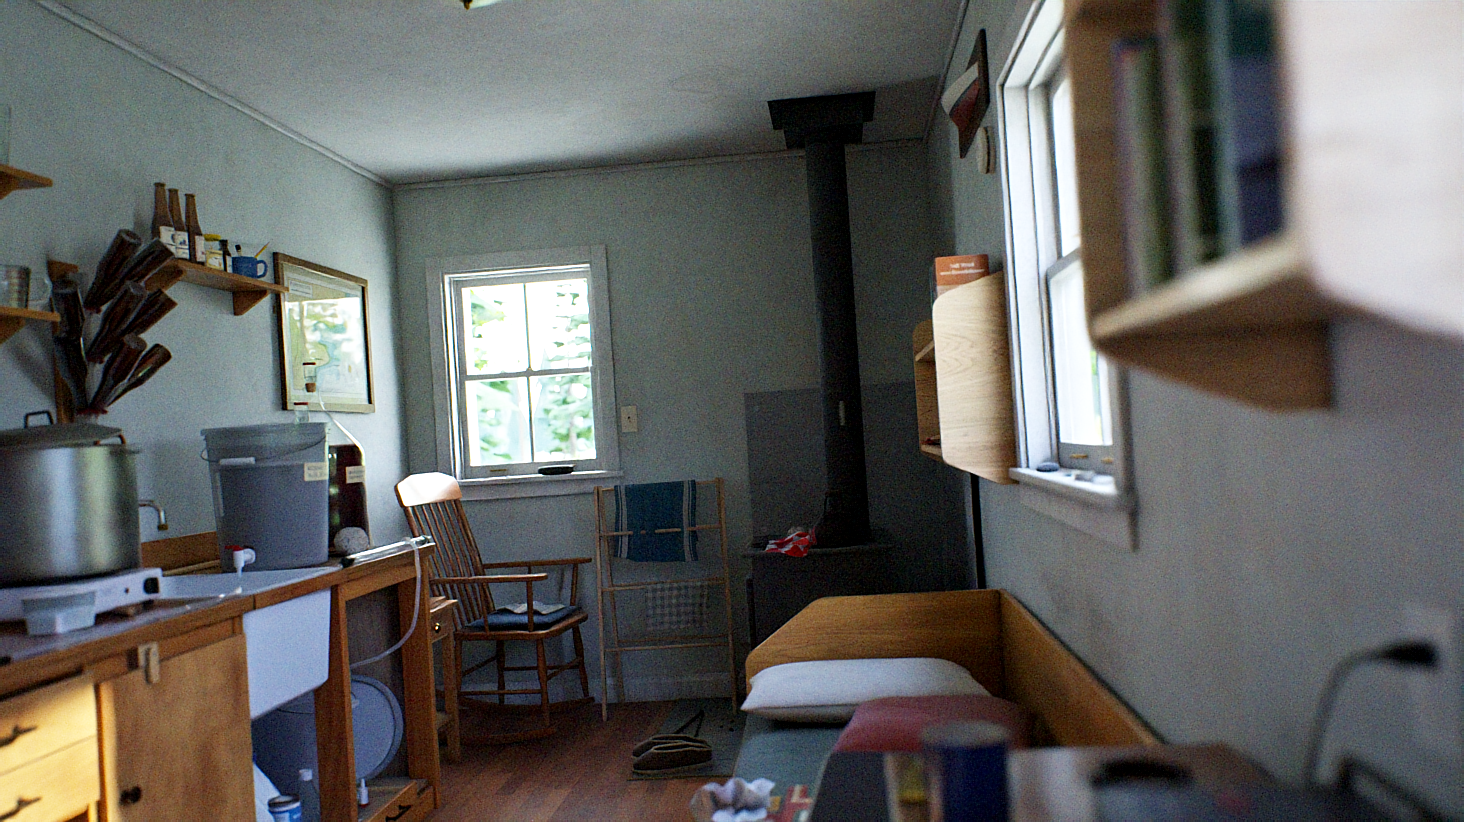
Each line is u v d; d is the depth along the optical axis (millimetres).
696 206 5032
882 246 4952
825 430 4359
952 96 3279
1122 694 1945
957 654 3210
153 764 2209
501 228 5118
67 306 2884
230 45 3328
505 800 3745
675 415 5035
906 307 4940
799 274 4986
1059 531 2421
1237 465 1302
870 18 3439
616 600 5054
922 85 4158
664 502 4841
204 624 2392
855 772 1762
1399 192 554
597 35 3432
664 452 5038
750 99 4192
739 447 5006
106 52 3163
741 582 5001
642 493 4850
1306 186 558
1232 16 706
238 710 2521
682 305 5035
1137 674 1832
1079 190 1058
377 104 3968
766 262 5000
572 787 3837
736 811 2230
